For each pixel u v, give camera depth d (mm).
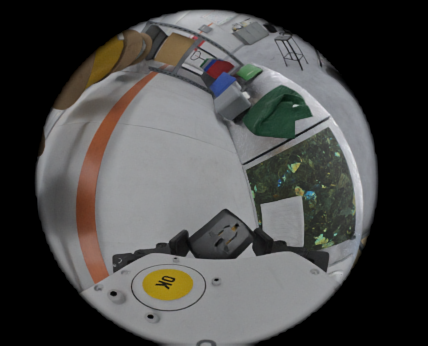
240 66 399
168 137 262
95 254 60
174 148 263
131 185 165
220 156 382
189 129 330
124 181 157
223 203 303
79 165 85
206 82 780
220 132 464
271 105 286
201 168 299
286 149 282
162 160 229
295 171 256
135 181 173
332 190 132
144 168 194
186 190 242
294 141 253
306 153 217
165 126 268
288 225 250
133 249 121
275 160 322
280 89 239
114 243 102
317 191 183
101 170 126
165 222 184
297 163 249
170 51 234
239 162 465
